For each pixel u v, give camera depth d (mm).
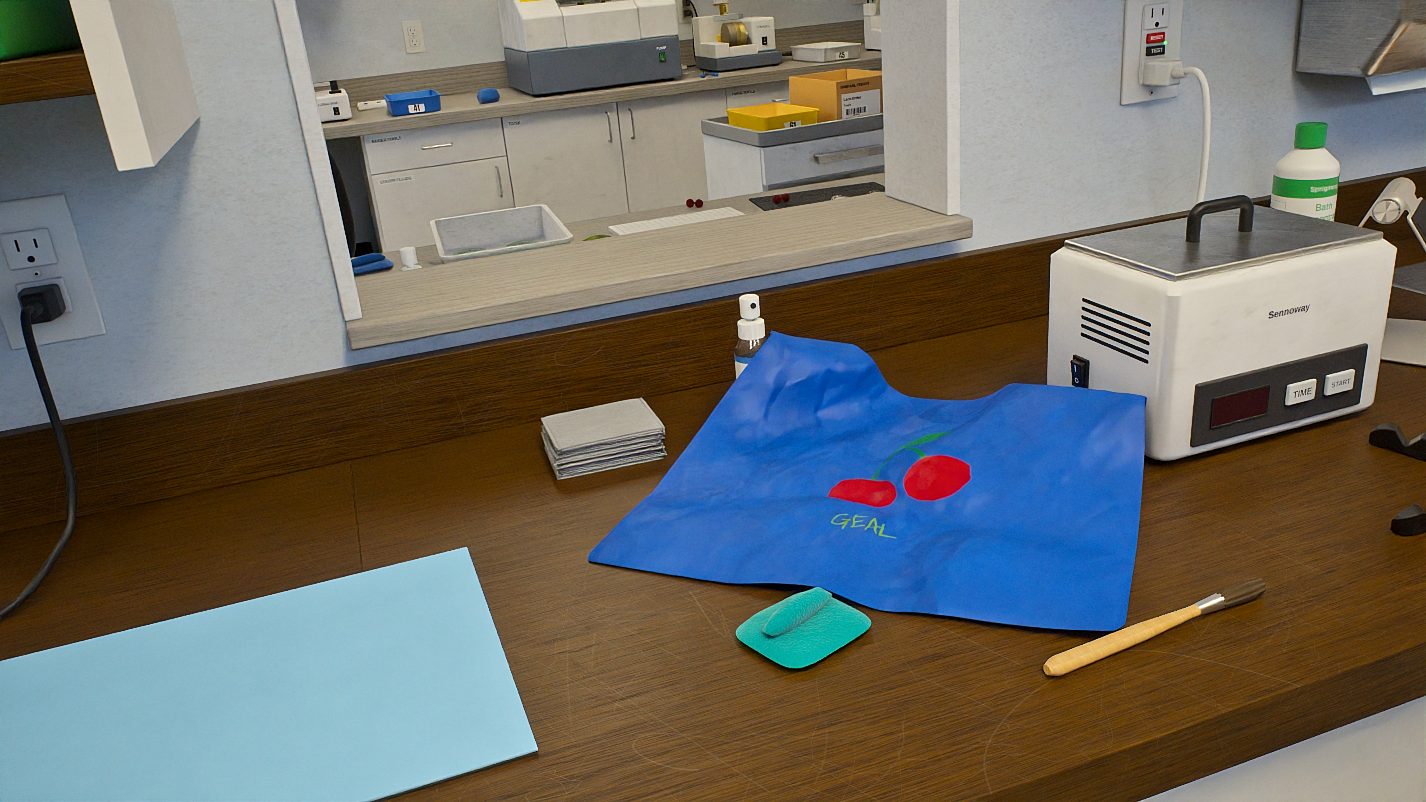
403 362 938
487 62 4139
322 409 928
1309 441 820
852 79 2965
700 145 3875
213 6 821
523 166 3694
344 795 544
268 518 857
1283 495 748
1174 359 763
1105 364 826
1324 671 571
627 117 3756
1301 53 1152
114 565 806
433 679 630
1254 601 635
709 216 1663
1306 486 756
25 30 592
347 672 644
